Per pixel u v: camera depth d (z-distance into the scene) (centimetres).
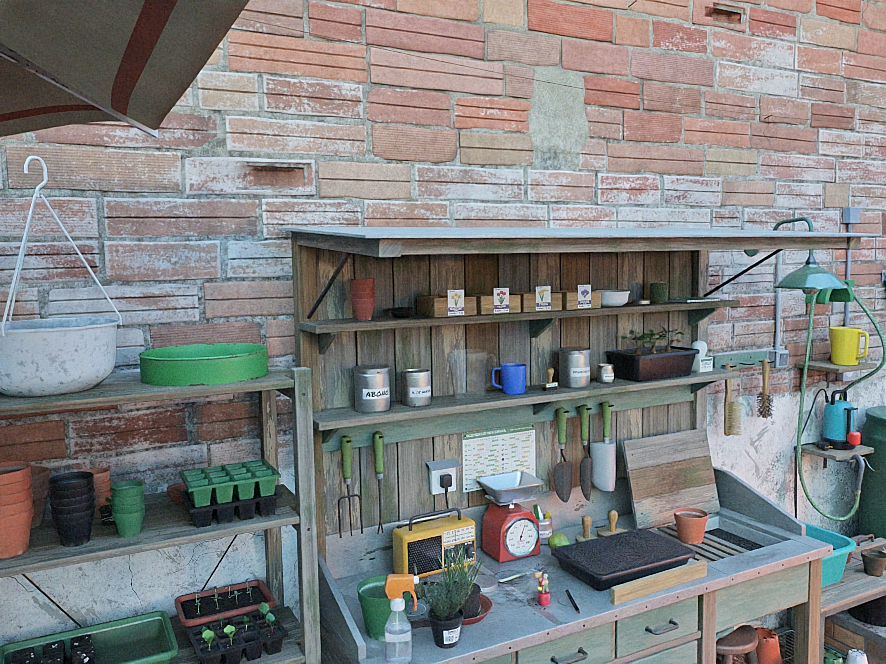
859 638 297.2
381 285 221.1
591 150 258.3
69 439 189.8
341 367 217.2
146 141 192.5
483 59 236.8
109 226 190.0
